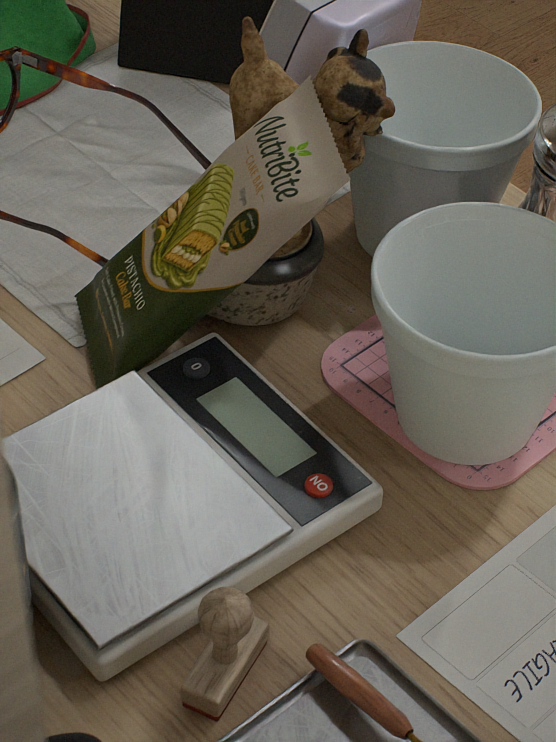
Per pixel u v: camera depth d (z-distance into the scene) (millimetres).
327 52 890
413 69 933
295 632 756
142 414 813
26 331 890
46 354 878
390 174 870
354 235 954
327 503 782
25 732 132
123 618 726
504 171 878
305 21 889
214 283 813
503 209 819
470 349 869
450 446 814
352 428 847
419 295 839
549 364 755
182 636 752
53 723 718
